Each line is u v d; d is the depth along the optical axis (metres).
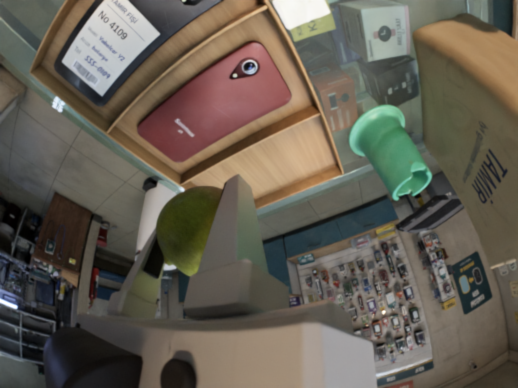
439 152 0.225
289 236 2.753
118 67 0.128
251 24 0.131
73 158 1.222
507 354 0.669
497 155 0.097
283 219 2.517
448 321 1.495
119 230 2.269
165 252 0.077
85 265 1.561
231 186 0.078
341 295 2.310
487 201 0.135
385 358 1.696
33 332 1.092
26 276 1.424
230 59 0.149
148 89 0.148
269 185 0.320
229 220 0.061
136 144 0.210
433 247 1.810
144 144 0.218
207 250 0.056
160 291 3.368
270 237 2.933
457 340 1.297
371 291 2.206
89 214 1.807
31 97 0.679
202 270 0.051
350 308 2.187
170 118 0.187
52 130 0.953
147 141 0.205
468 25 0.083
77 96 0.140
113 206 1.838
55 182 1.365
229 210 0.065
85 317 0.055
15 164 1.009
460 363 1.104
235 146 0.238
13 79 0.485
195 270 0.076
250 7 0.118
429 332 1.574
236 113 0.197
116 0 0.079
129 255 3.013
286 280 2.487
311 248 2.526
